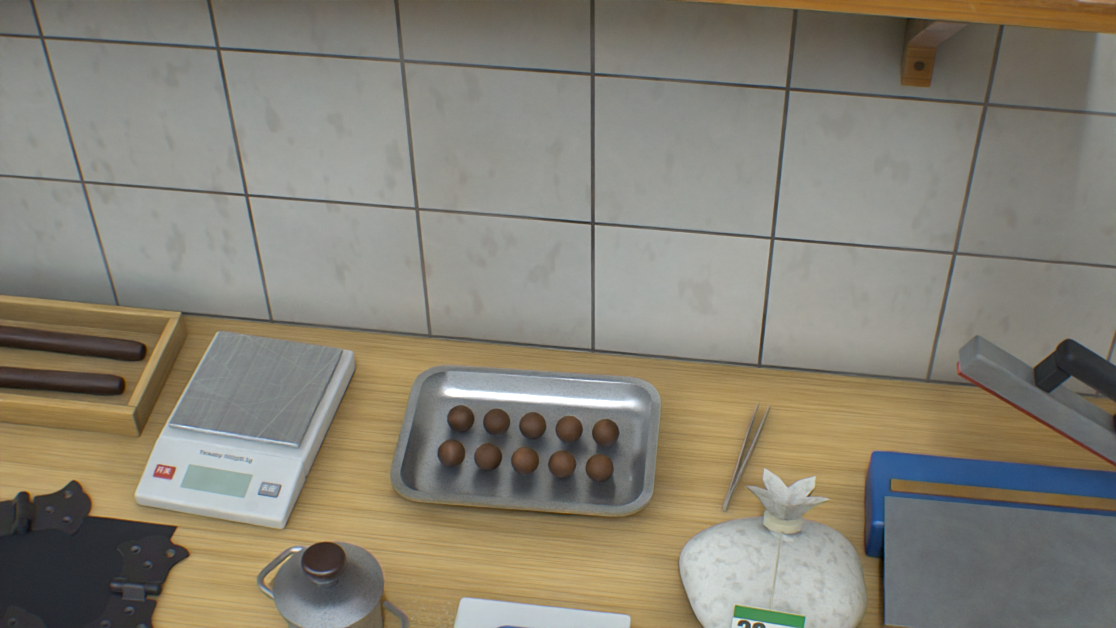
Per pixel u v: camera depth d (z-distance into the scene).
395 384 1.340
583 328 1.354
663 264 1.290
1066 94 1.122
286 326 1.396
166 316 1.363
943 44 1.108
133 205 1.325
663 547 1.205
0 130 1.286
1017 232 1.216
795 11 1.106
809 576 1.092
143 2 1.177
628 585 1.178
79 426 1.294
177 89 1.231
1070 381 1.319
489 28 1.152
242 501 1.218
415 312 1.368
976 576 1.117
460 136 1.226
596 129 1.203
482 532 1.217
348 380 1.331
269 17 1.171
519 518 1.228
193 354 1.369
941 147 1.170
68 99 1.253
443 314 1.365
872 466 1.204
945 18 0.873
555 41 1.152
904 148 1.176
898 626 1.147
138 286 1.394
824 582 1.093
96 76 1.233
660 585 1.177
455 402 1.319
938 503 1.170
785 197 1.224
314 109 1.227
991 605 1.098
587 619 1.129
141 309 1.369
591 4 1.125
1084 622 1.085
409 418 1.276
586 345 1.368
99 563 1.192
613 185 1.239
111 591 1.171
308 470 1.254
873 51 1.120
